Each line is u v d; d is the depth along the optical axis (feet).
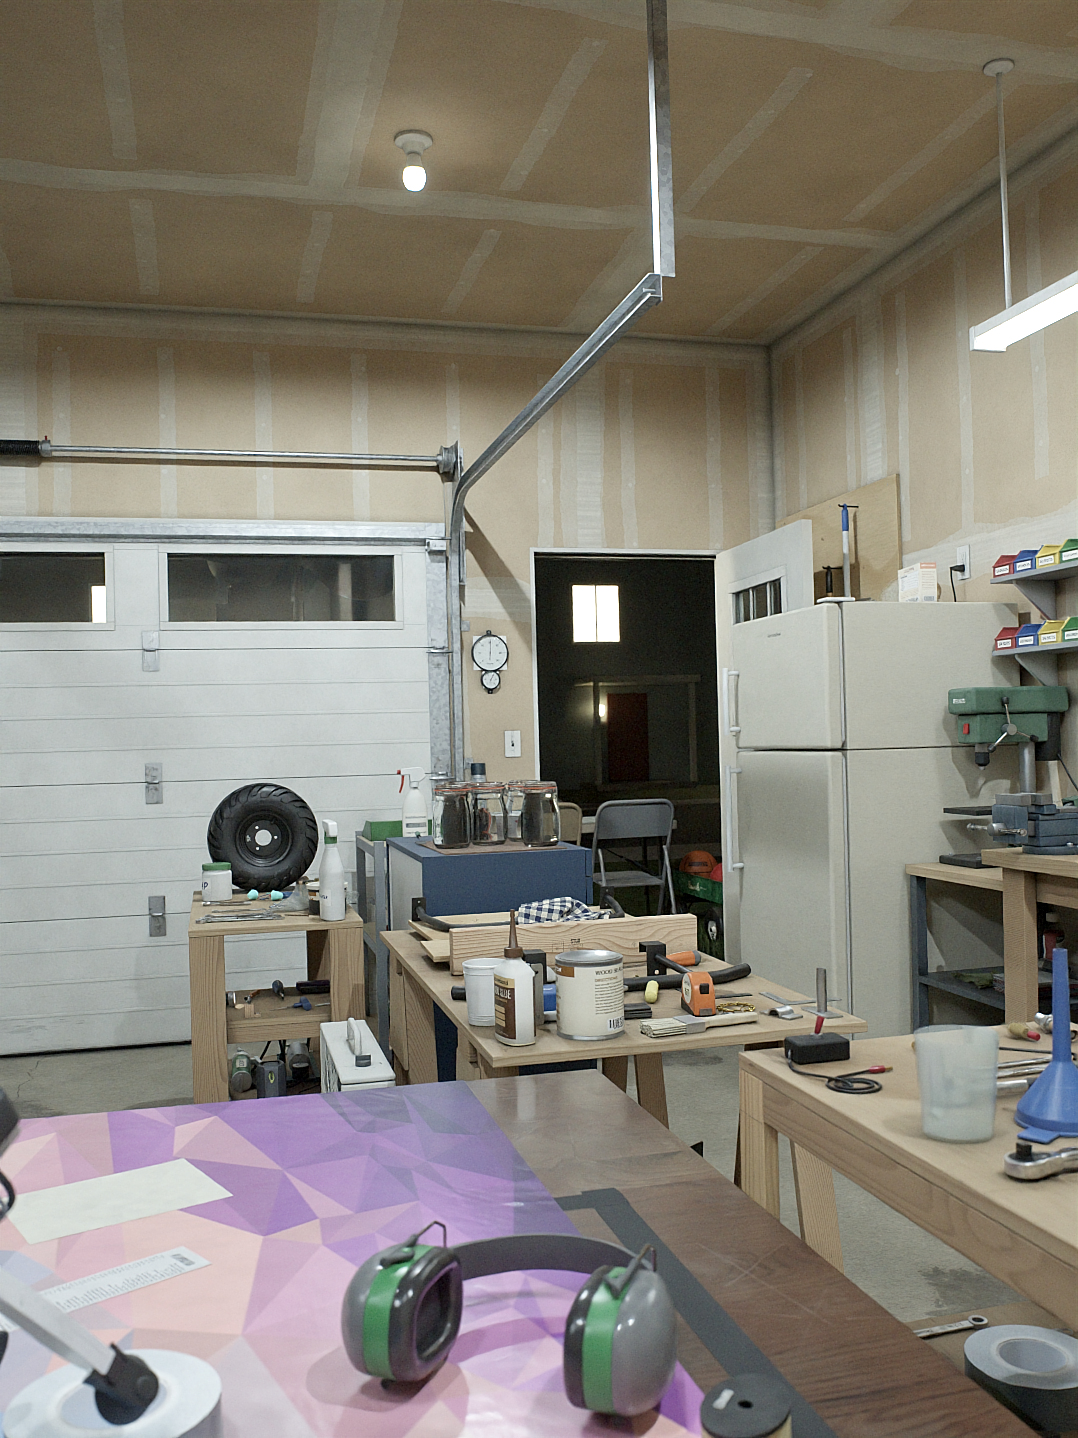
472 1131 4.923
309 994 11.573
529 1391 2.924
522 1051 6.045
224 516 16.801
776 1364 3.025
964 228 13.898
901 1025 12.565
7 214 13.407
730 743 18.205
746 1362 3.039
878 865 12.516
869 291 15.956
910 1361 3.015
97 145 11.932
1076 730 12.323
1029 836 9.983
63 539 16.109
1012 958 10.278
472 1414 2.828
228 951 16.593
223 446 16.807
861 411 16.249
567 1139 4.806
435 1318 3.083
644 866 24.053
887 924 12.535
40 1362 3.103
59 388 16.278
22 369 16.163
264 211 13.583
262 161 12.398
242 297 16.203
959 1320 4.814
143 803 16.337
